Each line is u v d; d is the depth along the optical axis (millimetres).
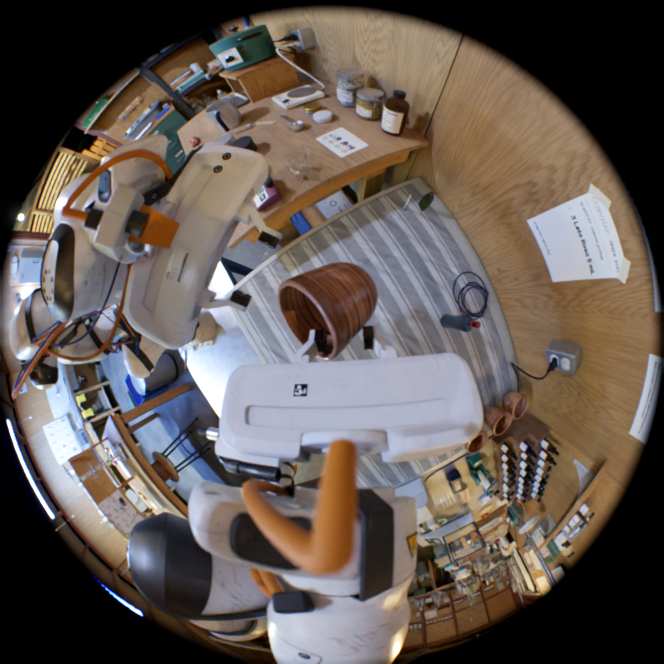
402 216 448
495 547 584
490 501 552
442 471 546
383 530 51
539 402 373
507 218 252
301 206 428
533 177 118
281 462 115
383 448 109
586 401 152
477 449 439
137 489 783
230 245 372
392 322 495
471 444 472
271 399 130
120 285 147
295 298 206
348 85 191
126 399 1753
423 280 470
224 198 115
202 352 722
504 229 282
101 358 265
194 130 317
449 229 437
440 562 725
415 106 194
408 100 188
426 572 1463
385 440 99
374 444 102
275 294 517
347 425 113
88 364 1672
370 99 203
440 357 132
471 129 150
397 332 497
